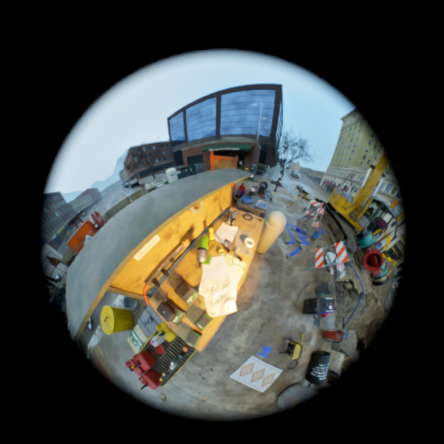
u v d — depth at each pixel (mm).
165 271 488
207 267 687
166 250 535
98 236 123
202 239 548
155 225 188
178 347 511
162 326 579
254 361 426
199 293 513
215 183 407
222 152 5772
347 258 548
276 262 1601
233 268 682
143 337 470
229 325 890
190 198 283
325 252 1665
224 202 1073
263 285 1307
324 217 2883
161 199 272
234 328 854
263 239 1462
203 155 6661
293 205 3678
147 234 167
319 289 941
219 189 371
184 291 490
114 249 121
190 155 7147
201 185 374
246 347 622
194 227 741
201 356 512
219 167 1411
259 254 1745
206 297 522
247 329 830
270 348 545
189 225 670
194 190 330
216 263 712
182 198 280
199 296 528
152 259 439
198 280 610
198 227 797
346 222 1646
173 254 565
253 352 547
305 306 805
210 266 694
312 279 1224
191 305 461
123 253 123
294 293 1120
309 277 1271
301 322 714
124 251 127
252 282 1357
